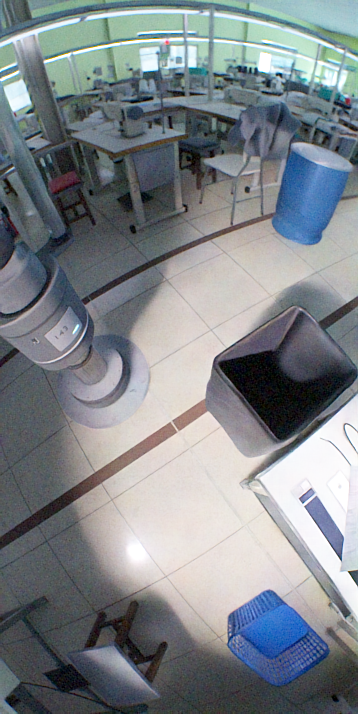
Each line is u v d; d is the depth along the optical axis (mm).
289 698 895
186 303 1563
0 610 1058
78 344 846
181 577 1171
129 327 1524
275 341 1117
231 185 1958
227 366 972
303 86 1878
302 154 1024
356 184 2135
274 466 538
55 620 1074
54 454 1335
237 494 1280
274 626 1075
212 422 1375
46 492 1280
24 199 2076
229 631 937
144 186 1360
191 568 1184
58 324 699
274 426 1311
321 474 529
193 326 1519
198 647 1051
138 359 1418
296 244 1722
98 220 1828
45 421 1382
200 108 1362
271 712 860
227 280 1611
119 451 1340
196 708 900
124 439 1356
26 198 2078
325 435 551
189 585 1159
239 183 1973
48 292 595
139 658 918
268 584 1151
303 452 543
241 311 1547
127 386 1379
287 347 1131
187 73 1226
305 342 990
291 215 1512
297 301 1571
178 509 1264
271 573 1167
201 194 1750
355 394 578
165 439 1355
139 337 1505
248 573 1172
